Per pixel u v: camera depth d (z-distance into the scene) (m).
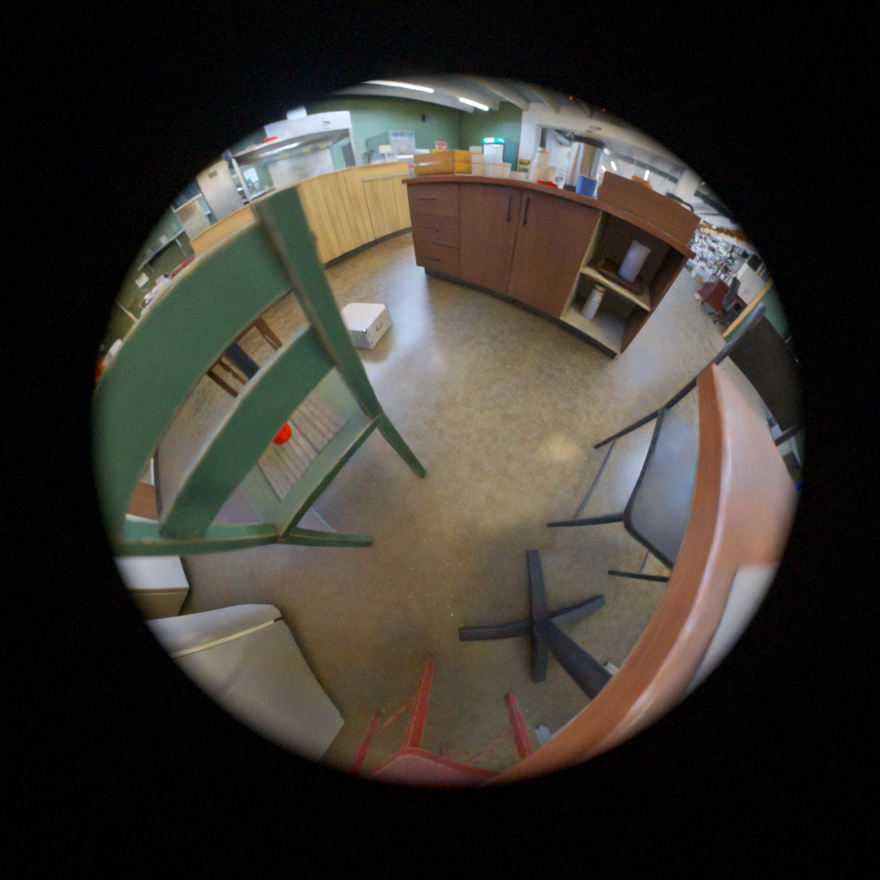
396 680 0.463
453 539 0.719
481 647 0.532
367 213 1.620
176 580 0.415
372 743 0.266
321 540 0.449
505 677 0.462
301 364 0.198
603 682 0.167
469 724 0.350
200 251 0.634
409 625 0.578
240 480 0.178
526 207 0.640
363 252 1.955
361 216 1.602
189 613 0.413
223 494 0.162
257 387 0.159
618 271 0.788
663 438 0.383
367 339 1.066
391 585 0.646
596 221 0.534
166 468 0.824
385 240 2.098
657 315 1.415
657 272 0.700
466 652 0.525
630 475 0.780
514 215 0.734
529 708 0.370
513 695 0.408
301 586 0.620
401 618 0.590
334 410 0.434
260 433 0.183
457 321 1.215
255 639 0.339
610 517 0.391
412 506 0.774
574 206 0.531
